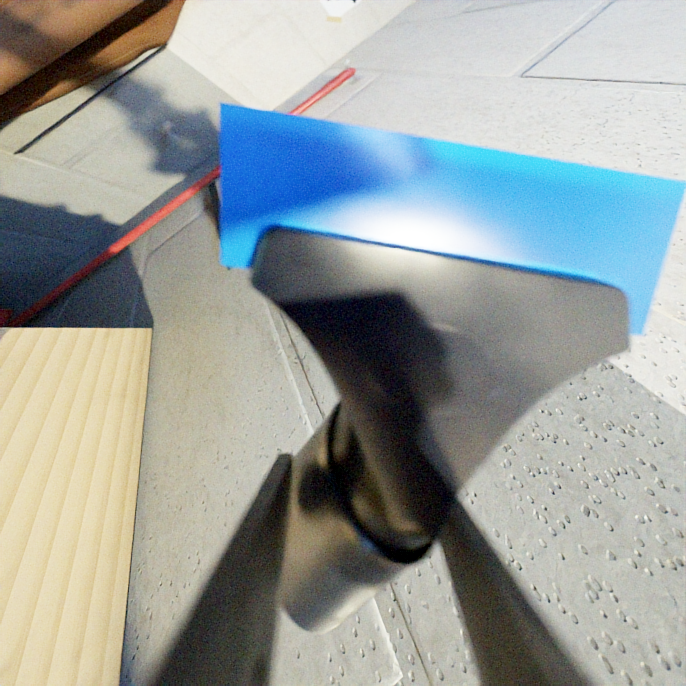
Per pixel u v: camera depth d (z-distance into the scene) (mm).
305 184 65
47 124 527
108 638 156
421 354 53
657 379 131
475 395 52
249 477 187
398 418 50
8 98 467
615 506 115
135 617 167
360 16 713
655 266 63
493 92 334
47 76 471
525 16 418
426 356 53
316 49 704
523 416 51
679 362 131
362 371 52
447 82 400
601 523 114
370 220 63
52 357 252
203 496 193
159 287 409
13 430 199
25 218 596
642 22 291
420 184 66
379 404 51
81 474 202
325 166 66
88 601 162
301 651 129
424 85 427
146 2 496
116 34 486
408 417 50
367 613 127
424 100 398
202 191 587
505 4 478
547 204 66
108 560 178
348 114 490
